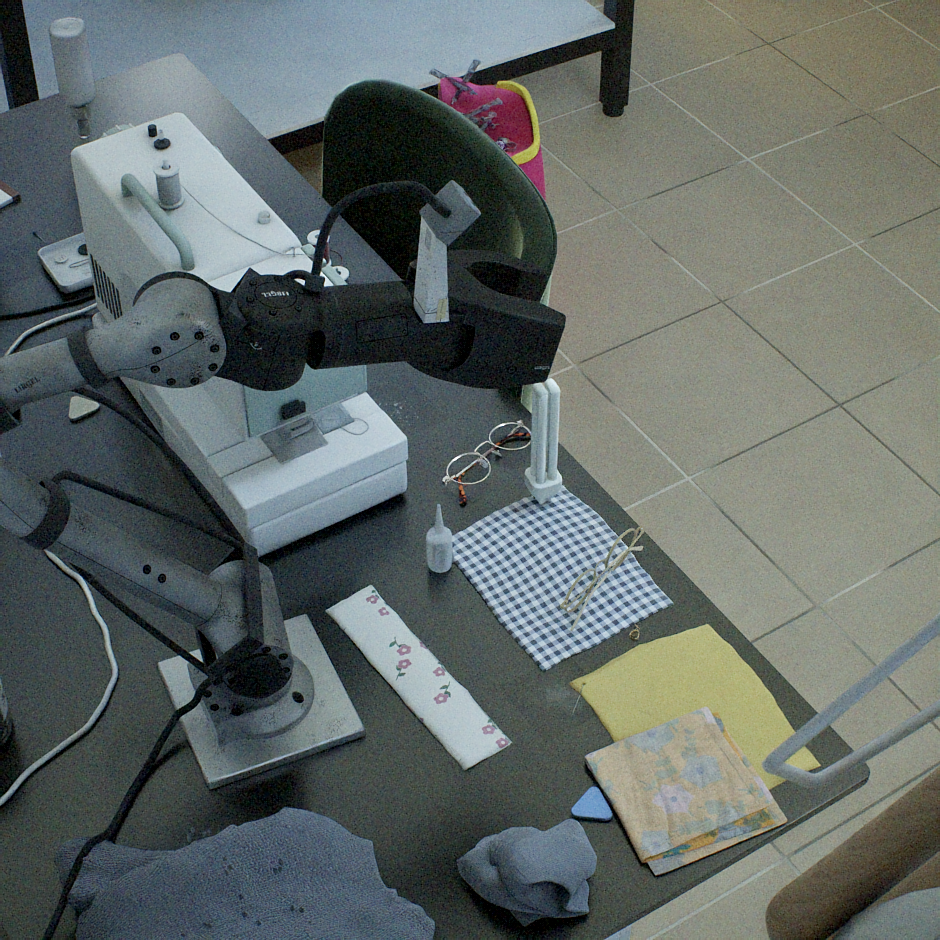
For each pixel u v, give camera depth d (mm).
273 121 3234
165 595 1502
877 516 2838
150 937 1416
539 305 1414
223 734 1610
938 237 3372
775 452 2944
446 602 1764
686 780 1600
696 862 1544
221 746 1620
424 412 1962
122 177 1750
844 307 3217
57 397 1980
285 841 1502
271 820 1515
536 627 1738
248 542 1777
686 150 3573
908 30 3934
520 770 1617
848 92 3738
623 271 3288
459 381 1433
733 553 2781
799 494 2874
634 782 1601
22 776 1601
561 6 3534
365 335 1365
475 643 1726
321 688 1669
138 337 1299
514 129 3006
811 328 3173
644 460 2931
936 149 3588
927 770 2479
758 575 2748
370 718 1660
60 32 2220
